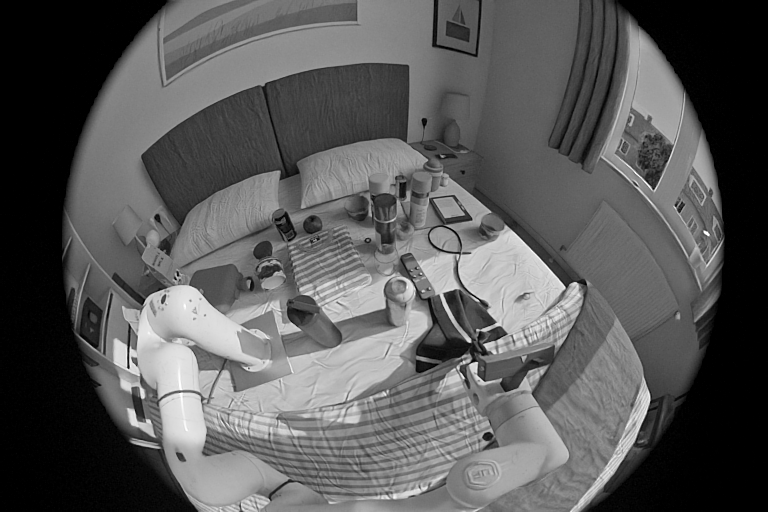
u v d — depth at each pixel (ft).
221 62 1.326
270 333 1.459
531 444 0.334
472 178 4.495
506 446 0.384
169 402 0.252
